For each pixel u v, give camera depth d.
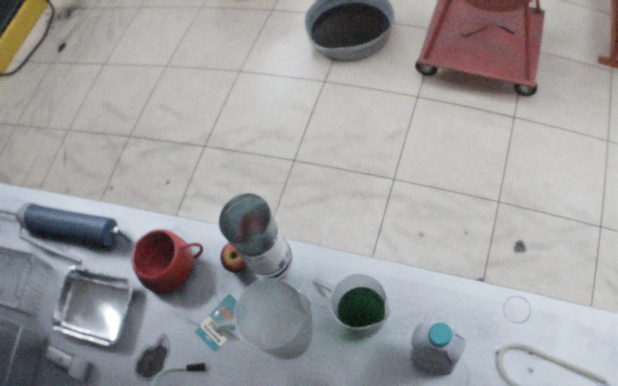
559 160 2.116
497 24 2.127
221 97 2.195
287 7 2.349
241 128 2.147
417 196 2.062
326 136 2.134
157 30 2.330
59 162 2.117
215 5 2.367
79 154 2.126
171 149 2.122
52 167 2.110
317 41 2.244
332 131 2.141
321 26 2.271
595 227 2.037
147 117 2.173
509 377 0.973
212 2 2.375
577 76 2.242
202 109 2.178
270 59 2.252
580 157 2.123
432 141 2.131
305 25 2.178
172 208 2.045
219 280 1.018
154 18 2.357
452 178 2.085
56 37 2.353
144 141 2.136
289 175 2.084
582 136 2.152
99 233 0.981
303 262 1.029
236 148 2.120
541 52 2.279
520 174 2.094
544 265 1.991
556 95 2.208
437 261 1.990
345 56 2.202
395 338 0.991
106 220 0.989
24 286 0.926
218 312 0.999
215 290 1.012
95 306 0.999
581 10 2.369
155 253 1.027
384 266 1.028
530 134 2.148
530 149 2.127
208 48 2.281
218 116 2.168
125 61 2.276
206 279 1.018
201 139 2.134
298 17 2.327
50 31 2.369
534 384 0.970
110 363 0.969
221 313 0.993
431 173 2.090
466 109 2.177
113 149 2.128
